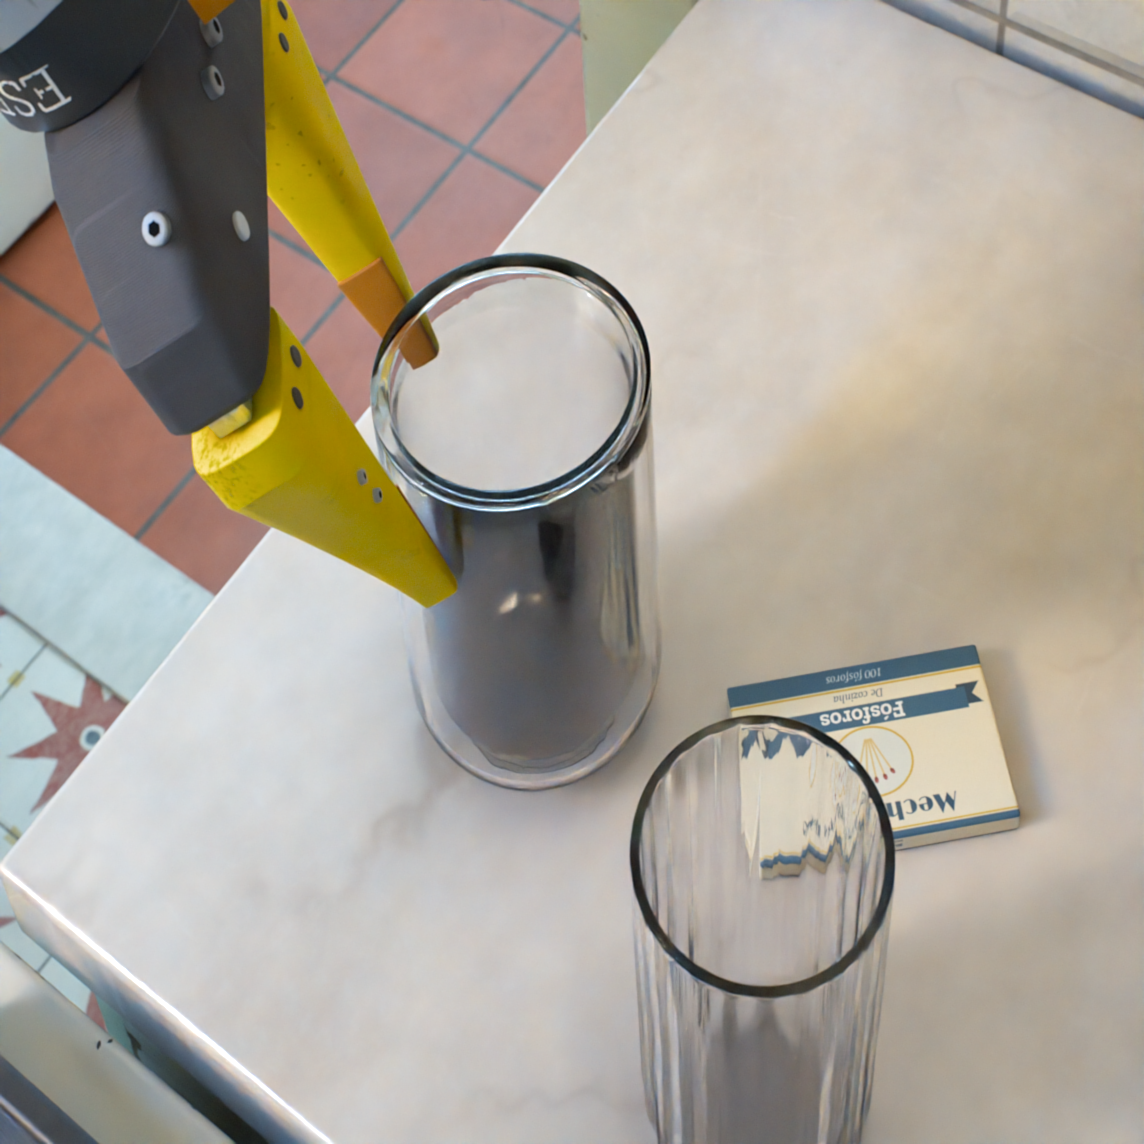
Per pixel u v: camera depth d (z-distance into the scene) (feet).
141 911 1.994
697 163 2.542
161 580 6.194
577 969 1.927
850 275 2.415
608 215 2.500
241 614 2.191
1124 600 2.125
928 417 2.283
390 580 1.746
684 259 2.449
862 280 2.410
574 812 2.025
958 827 1.964
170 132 1.452
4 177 6.878
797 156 2.537
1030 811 1.991
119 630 6.097
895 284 2.402
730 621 2.143
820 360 2.342
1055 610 2.124
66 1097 1.933
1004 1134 1.809
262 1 1.752
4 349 6.810
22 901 2.033
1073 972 1.892
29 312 6.901
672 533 2.215
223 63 1.580
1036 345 2.334
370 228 1.850
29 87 1.441
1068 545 2.170
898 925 1.931
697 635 2.136
